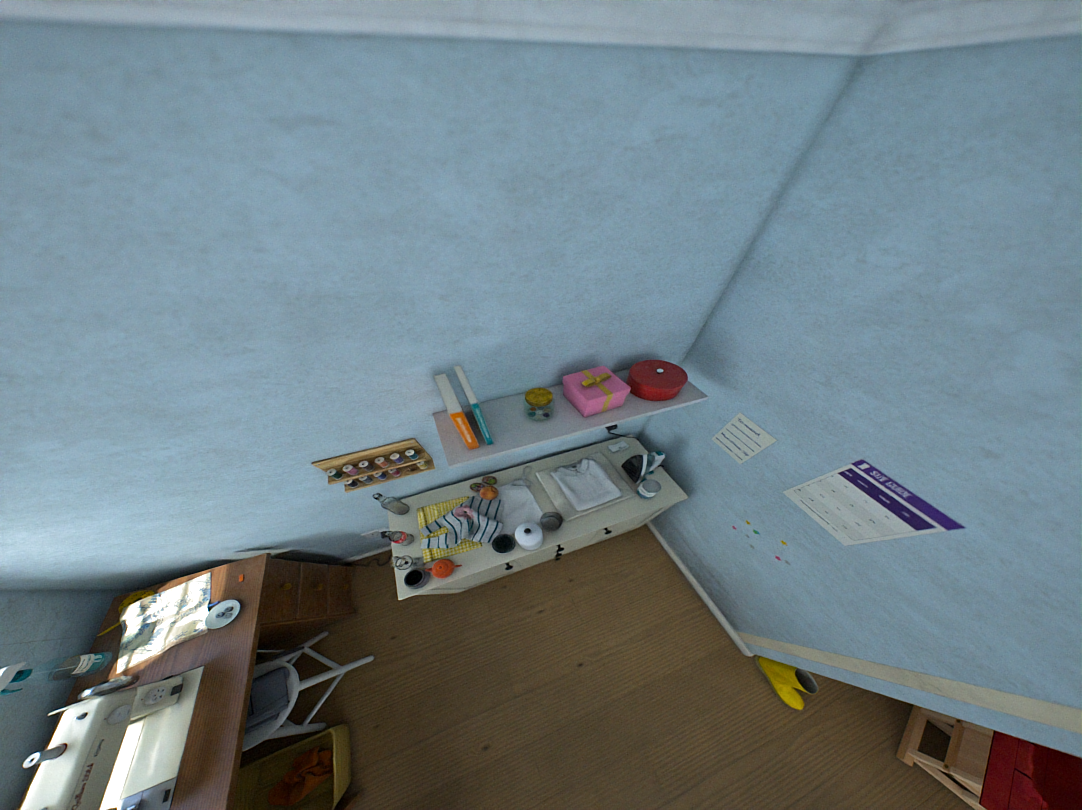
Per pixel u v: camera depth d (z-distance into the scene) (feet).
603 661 4.958
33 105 0.936
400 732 4.403
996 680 2.082
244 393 2.044
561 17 1.105
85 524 2.633
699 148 1.670
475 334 2.261
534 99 1.290
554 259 1.952
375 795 4.000
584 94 1.328
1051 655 1.792
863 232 1.799
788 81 1.538
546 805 3.936
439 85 1.170
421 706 4.594
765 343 2.612
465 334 2.230
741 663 4.932
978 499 1.809
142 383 1.765
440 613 5.439
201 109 1.041
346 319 1.839
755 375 2.821
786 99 1.605
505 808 3.921
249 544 4.008
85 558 3.062
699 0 1.155
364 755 4.248
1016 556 1.760
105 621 3.488
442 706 4.593
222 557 4.074
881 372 1.982
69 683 3.209
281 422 2.373
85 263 1.267
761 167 1.881
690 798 3.971
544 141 1.422
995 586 1.894
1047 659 1.814
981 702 2.216
